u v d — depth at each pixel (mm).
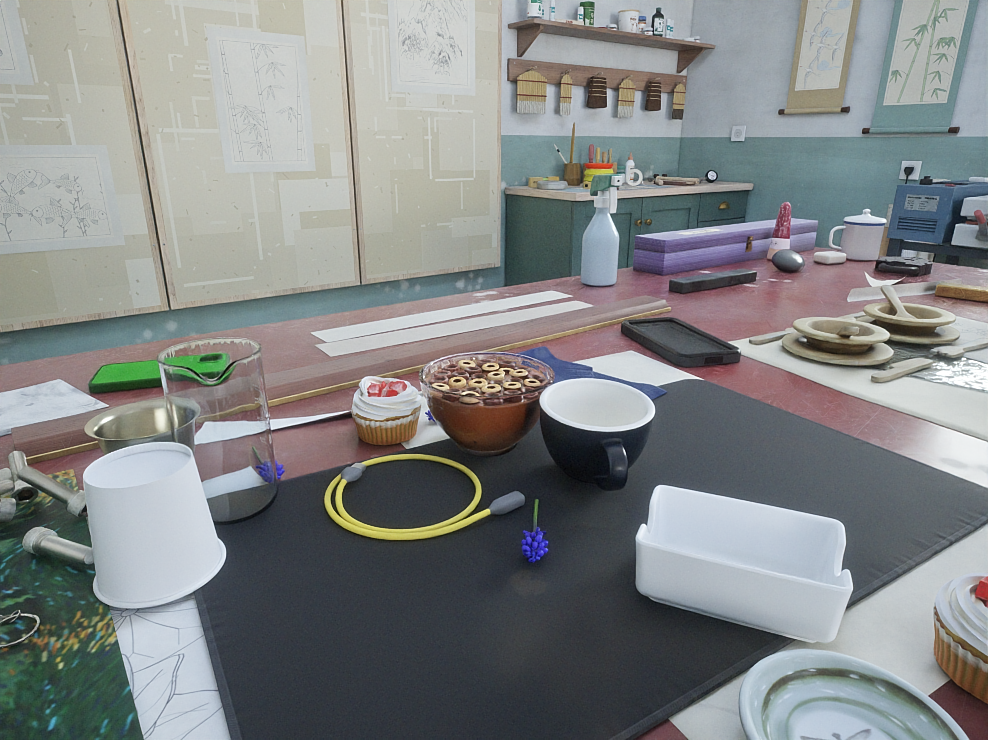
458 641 358
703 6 3722
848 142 3240
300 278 2744
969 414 670
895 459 567
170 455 413
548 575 413
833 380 765
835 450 583
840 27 3150
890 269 1378
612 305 1043
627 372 789
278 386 694
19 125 2054
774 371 796
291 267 2707
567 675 335
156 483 371
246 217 2544
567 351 868
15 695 322
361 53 2639
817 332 827
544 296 1173
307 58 2519
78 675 334
